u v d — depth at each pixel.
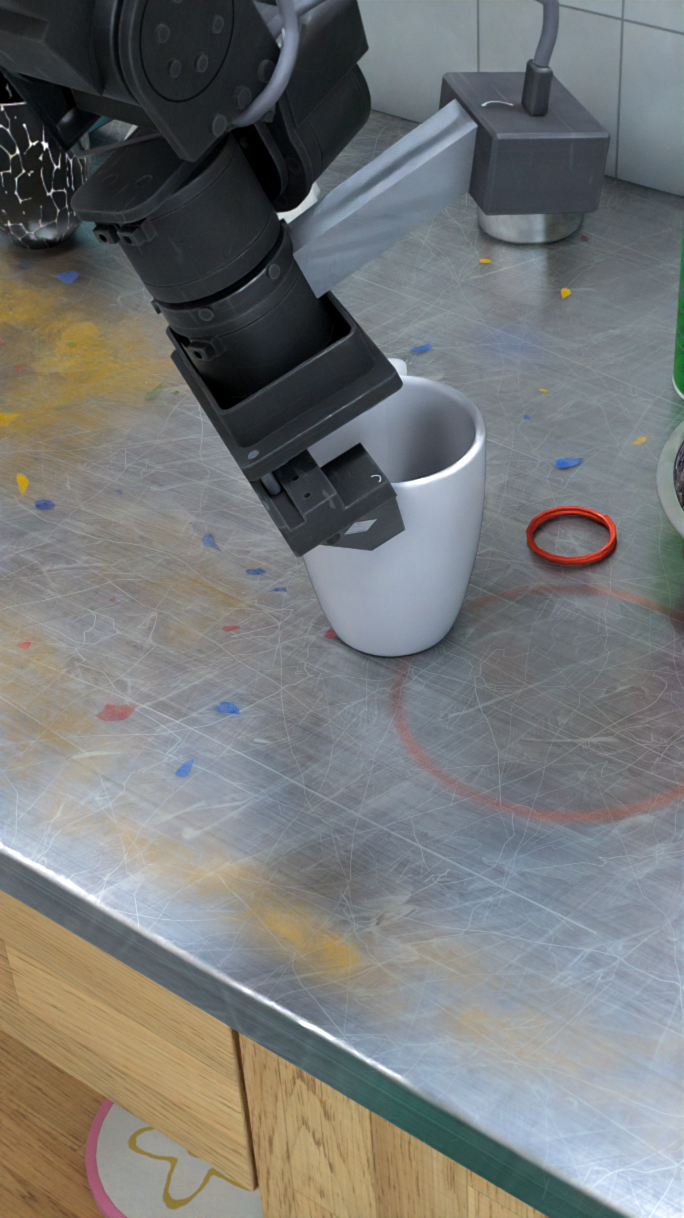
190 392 1.024
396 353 1.043
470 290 1.090
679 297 0.971
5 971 0.889
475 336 1.052
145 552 0.920
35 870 0.767
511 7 1.162
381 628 0.832
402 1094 0.682
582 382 1.012
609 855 0.755
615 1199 0.638
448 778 0.792
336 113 0.738
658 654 0.844
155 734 0.822
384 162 0.746
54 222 1.126
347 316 0.744
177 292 0.724
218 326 0.732
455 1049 0.688
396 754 0.805
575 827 0.768
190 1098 0.840
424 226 1.149
